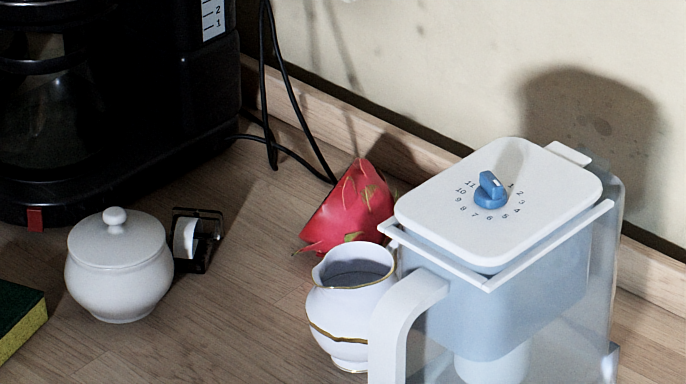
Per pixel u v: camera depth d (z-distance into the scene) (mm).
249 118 1730
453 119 1658
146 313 1467
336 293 1378
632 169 1555
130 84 1641
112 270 1415
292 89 1545
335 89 1736
